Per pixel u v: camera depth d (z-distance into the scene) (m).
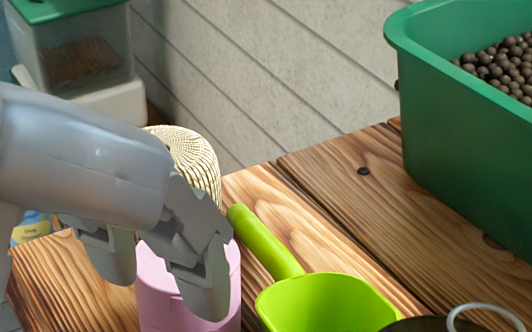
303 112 1.283
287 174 0.649
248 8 1.332
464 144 0.550
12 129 0.284
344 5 1.099
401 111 0.599
